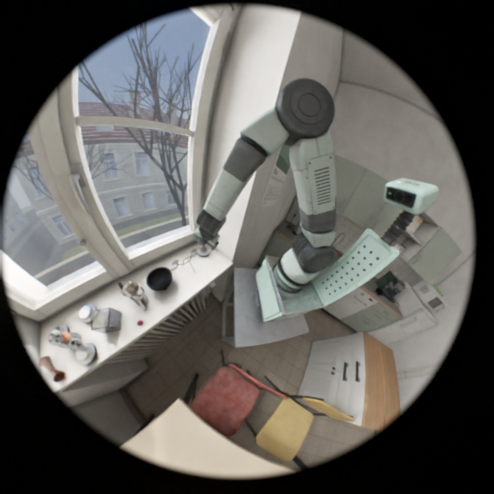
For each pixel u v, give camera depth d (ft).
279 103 0.272
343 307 3.383
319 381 1.426
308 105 0.240
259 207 1.733
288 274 1.055
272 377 2.044
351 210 2.761
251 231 2.086
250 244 2.576
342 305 3.400
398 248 1.889
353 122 1.727
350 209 2.774
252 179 1.133
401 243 2.001
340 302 3.442
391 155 1.351
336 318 3.952
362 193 2.289
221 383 1.238
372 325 2.407
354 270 0.693
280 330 1.254
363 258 0.626
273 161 1.223
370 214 2.316
